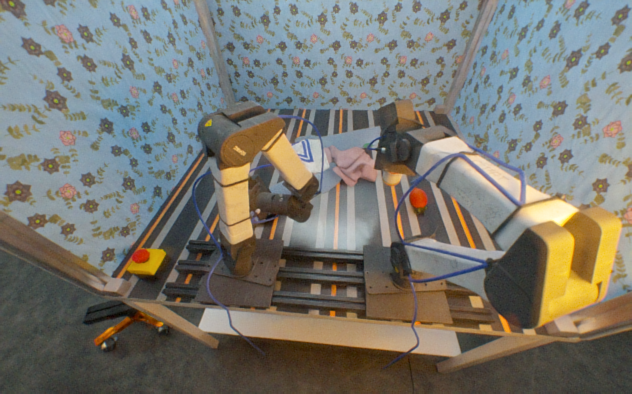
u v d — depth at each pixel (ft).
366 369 3.835
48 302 4.758
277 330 3.589
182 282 2.141
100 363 4.014
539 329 1.791
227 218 1.542
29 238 1.518
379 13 3.212
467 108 3.516
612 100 1.644
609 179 1.639
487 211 0.925
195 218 2.651
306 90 4.090
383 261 2.087
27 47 1.546
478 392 3.594
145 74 2.484
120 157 2.245
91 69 1.947
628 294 1.403
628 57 1.564
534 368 3.771
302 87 4.058
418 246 1.366
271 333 3.564
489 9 3.002
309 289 2.058
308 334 3.538
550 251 0.681
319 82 3.969
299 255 2.180
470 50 3.324
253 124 1.209
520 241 0.757
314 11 3.262
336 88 4.017
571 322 1.711
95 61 1.975
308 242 2.386
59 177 1.759
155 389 3.749
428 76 3.742
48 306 4.703
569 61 1.969
